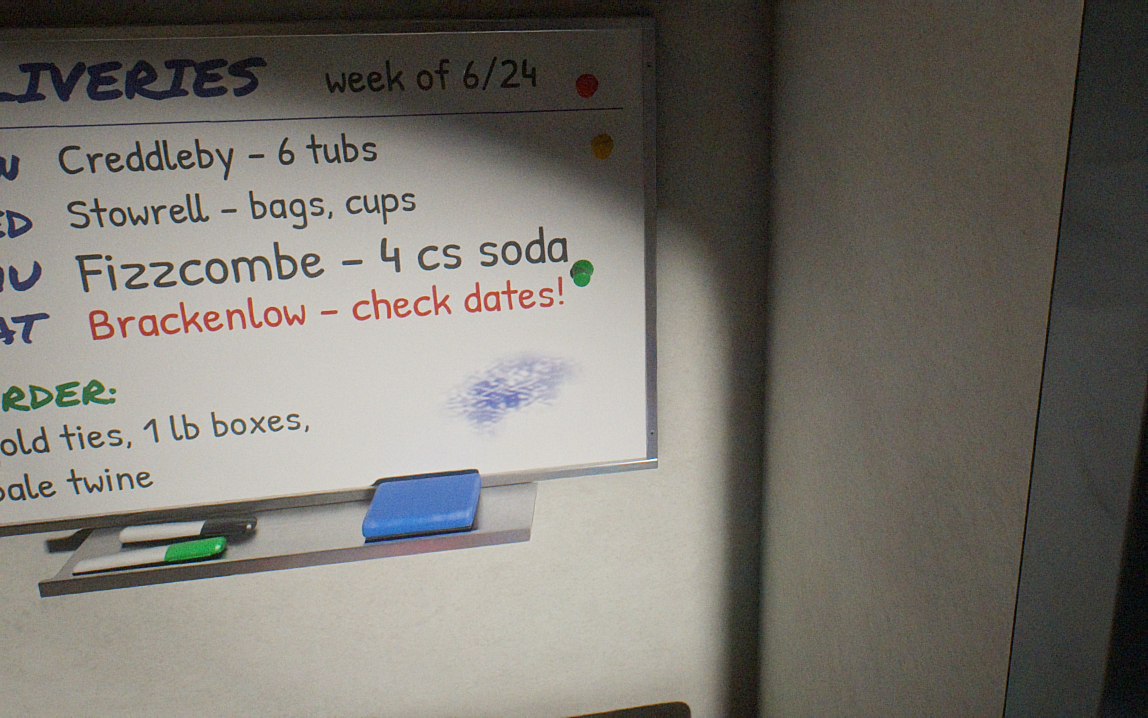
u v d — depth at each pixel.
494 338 0.663
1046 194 0.234
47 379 0.613
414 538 0.620
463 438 0.679
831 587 0.494
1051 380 0.233
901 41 0.355
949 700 0.312
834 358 0.479
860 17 0.416
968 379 0.290
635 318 0.679
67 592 0.583
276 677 0.718
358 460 0.668
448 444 0.678
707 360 0.715
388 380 0.657
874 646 0.408
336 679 0.728
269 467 0.657
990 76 0.269
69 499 0.637
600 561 0.745
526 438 0.688
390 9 0.606
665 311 0.698
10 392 0.611
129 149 0.585
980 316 0.279
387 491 0.652
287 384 0.644
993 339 0.269
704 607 0.775
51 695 0.688
